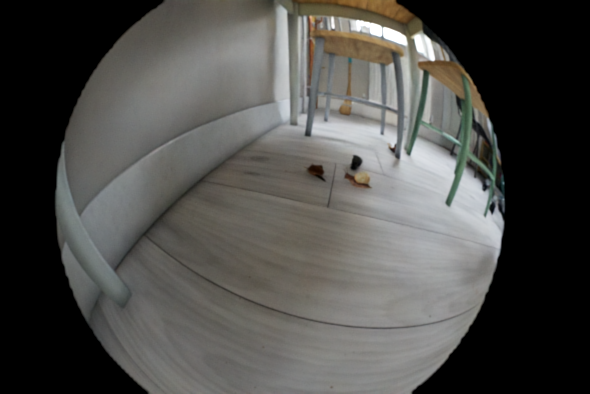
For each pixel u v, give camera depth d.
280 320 0.152
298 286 0.186
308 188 0.347
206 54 0.262
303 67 0.987
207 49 0.255
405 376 0.053
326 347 0.122
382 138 0.734
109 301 0.110
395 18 0.197
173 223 0.265
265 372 0.101
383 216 0.276
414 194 0.334
